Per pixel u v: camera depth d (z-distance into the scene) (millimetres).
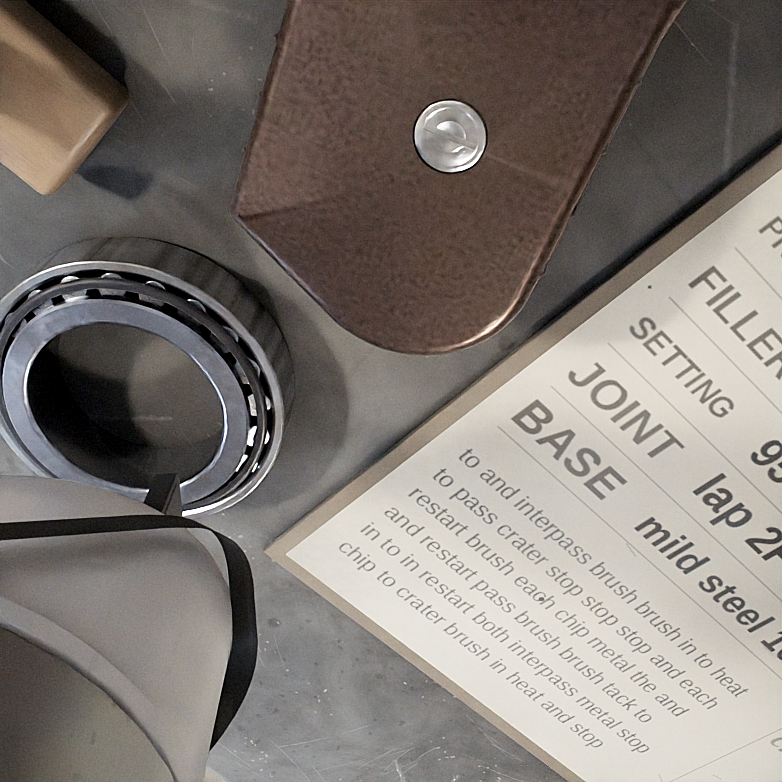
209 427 269
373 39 167
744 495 260
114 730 105
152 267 227
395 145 176
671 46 203
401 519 277
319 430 266
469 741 329
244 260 241
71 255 233
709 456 254
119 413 270
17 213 240
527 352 244
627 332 237
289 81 174
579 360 243
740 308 231
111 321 230
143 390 265
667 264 227
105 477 259
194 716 129
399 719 327
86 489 154
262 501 282
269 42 212
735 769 319
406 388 256
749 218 219
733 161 215
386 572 288
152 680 124
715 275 227
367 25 166
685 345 238
